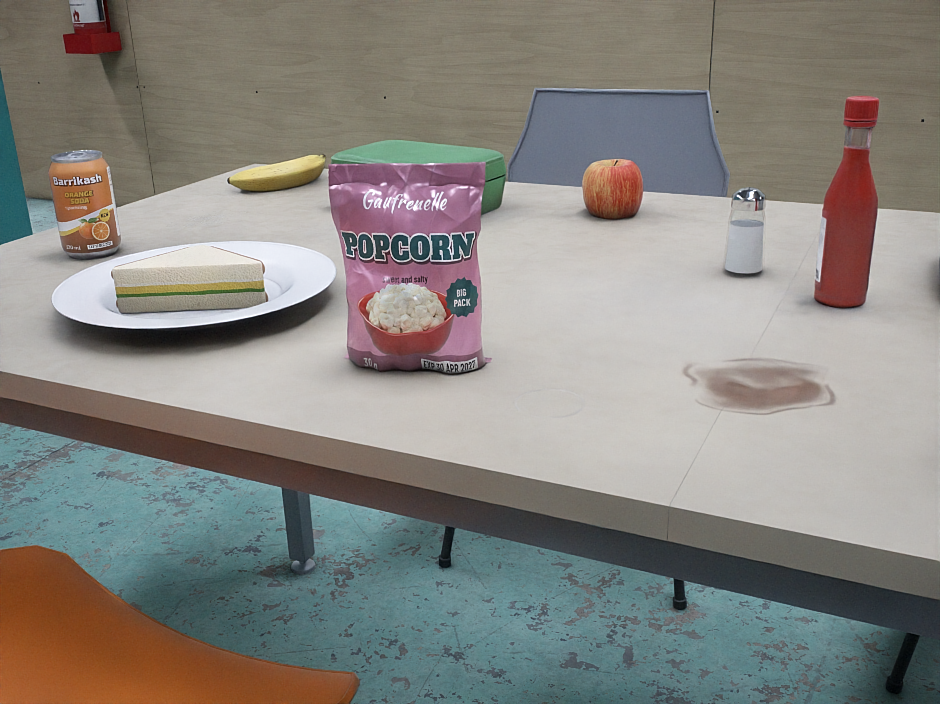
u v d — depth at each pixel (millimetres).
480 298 798
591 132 1926
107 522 2029
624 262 1071
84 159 1105
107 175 1130
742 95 3129
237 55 3973
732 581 644
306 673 894
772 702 1494
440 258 771
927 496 608
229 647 1651
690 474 642
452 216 766
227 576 1840
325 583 1810
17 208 2622
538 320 914
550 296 975
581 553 688
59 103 4520
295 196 1410
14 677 913
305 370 821
